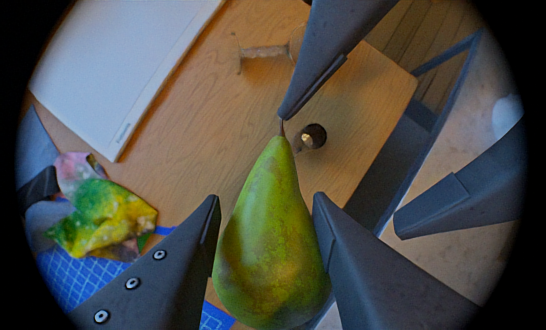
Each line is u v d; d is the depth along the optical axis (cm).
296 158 41.7
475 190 6.9
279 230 9.6
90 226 40.6
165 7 39.7
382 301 5.3
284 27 41.7
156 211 41.0
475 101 50.6
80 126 39.6
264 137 41.6
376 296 5.5
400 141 94.3
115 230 37.9
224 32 41.5
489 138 50.6
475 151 50.6
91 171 40.8
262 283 8.6
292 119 41.7
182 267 6.5
